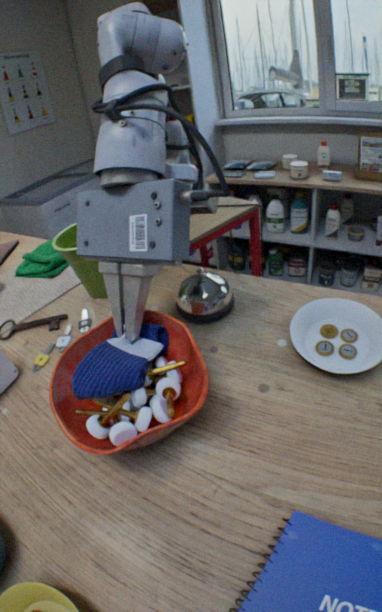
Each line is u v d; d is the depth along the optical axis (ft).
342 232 5.134
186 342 0.957
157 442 0.811
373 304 1.192
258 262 3.763
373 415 0.767
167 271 1.656
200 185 1.257
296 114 5.161
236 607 0.382
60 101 6.308
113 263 0.941
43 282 1.714
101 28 0.788
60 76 6.080
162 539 0.549
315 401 0.860
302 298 1.308
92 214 0.963
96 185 5.578
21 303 1.540
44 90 5.782
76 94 6.684
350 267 5.230
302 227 5.176
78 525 0.575
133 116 0.823
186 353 0.962
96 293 1.472
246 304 1.330
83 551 0.510
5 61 4.654
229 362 1.061
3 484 0.660
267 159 5.833
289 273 5.847
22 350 1.216
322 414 0.815
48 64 5.663
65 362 0.898
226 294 1.260
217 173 0.748
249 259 6.162
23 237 2.503
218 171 0.745
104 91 0.863
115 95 0.821
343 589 0.357
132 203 0.871
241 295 1.390
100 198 0.941
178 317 1.314
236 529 0.560
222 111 5.713
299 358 1.025
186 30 4.092
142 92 0.806
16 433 0.836
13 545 0.492
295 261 5.621
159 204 0.813
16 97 5.192
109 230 0.924
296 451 0.728
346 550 0.436
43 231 4.840
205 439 0.806
